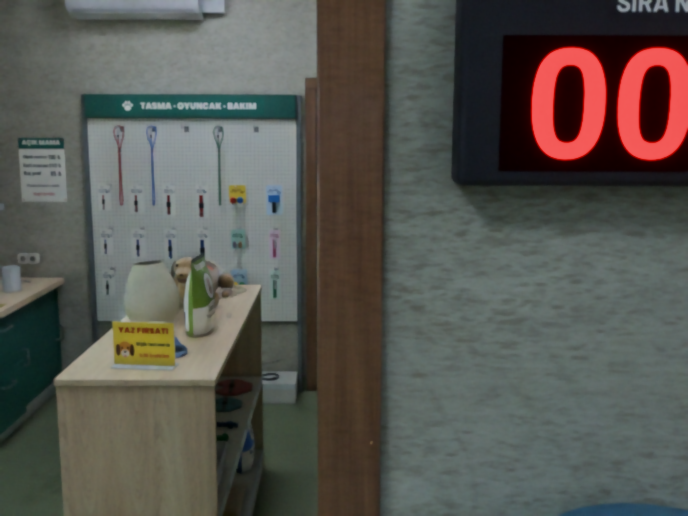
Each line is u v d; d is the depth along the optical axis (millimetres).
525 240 813
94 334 5168
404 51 780
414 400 841
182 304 3441
